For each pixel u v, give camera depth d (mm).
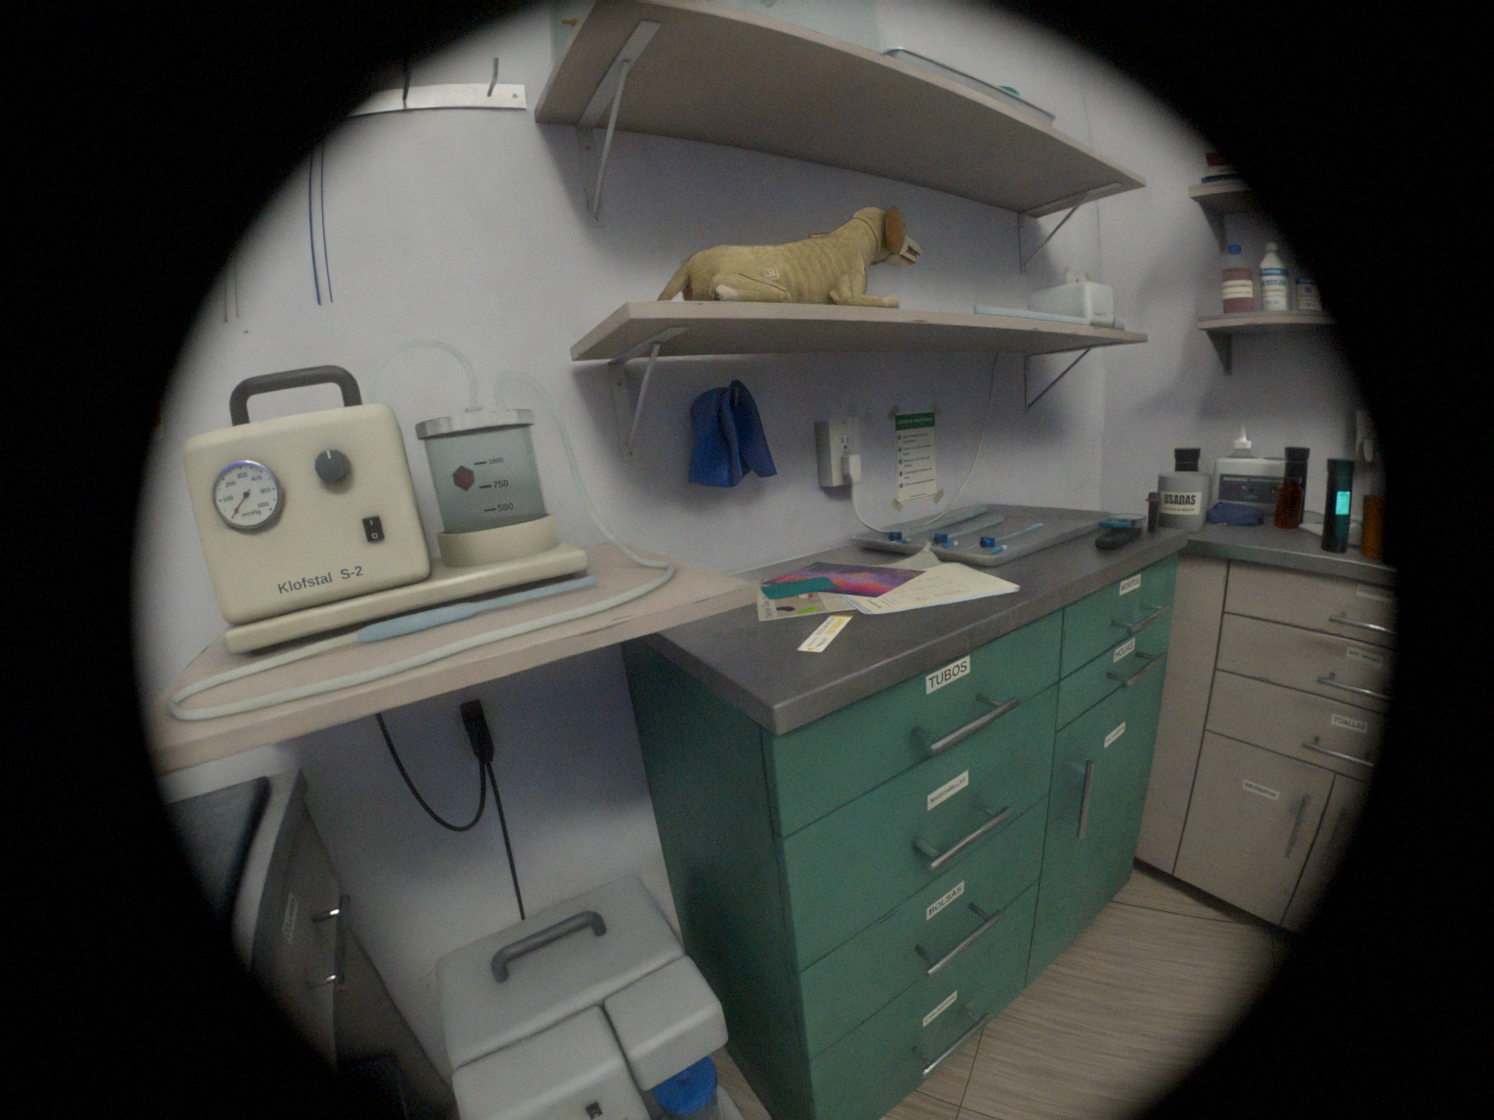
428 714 738
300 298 566
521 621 455
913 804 633
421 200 612
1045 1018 980
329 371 494
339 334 599
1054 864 892
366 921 730
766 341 772
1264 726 964
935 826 667
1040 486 1417
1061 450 1444
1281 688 925
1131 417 1475
